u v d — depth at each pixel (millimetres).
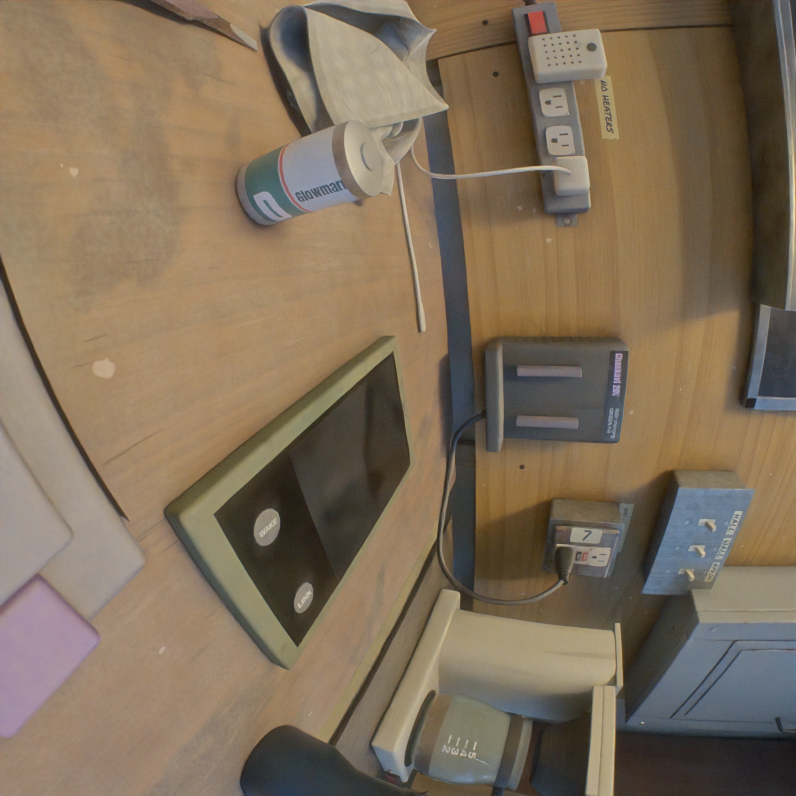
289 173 125
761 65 161
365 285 255
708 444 358
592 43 215
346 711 260
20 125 56
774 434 308
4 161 56
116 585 59
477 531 562
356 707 261
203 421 134
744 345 302
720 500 324
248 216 148
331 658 223
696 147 253
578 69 236
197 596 127
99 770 70
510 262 401
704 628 320
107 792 70
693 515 346
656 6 202
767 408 294
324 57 143
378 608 295
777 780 359
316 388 200
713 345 322
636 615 483
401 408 290
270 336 169
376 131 184
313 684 201
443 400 452
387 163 208
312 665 201
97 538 56
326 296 211
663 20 206
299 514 172
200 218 124
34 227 68
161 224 109
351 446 218
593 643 354
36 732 57
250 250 152
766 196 216
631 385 386
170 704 105
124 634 94
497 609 608
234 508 133
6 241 62
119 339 100
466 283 471
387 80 169
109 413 98
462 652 392
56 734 62
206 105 114
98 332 93
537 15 238
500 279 414
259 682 155
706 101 226
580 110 296
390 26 160
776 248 219
